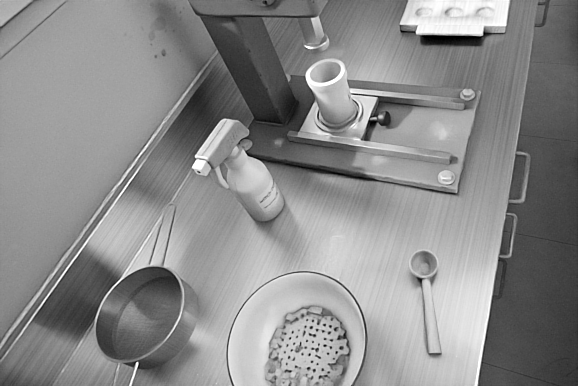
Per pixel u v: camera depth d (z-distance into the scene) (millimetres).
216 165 540
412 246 593
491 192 616
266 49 686
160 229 713
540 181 1558
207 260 654
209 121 809
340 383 491
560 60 1903
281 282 540
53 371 580
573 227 1425
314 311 546
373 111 736
